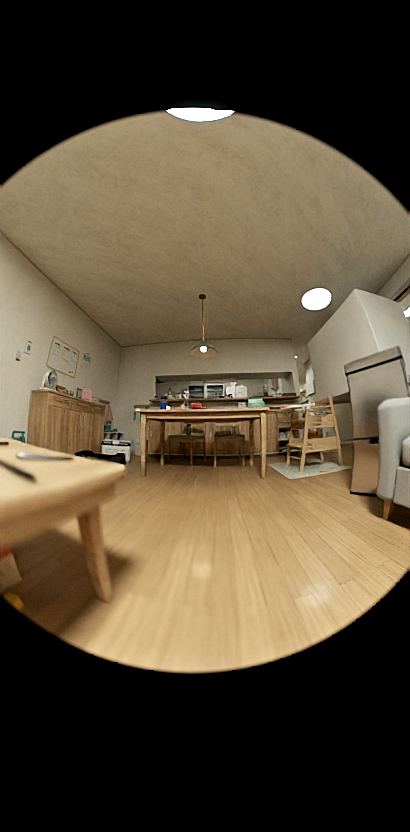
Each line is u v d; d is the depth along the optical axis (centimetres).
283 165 59.8
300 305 249.1
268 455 296.2
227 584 33.9
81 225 116.6
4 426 127.8
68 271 175.0
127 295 243.2
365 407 81.4
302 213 102.5
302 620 14.2
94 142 36.3
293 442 210.4
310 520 64.3
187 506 101.3
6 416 131.9
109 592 24.7
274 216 115.1
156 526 73.2
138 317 302.8
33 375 174.2
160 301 263.2
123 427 371.1
